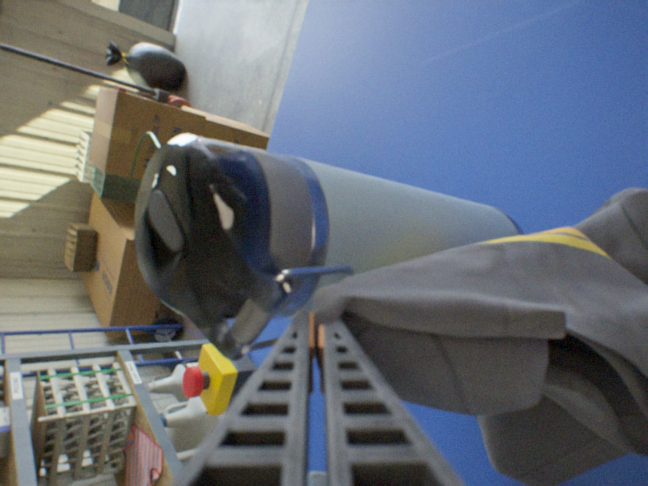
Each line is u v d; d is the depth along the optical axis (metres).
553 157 0.307
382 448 0.070
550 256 0.205
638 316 0.183
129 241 2.466
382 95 0.437
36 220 3.087
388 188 0.225
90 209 3.269
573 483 0.283
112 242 2.653
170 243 0.174
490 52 0.349
